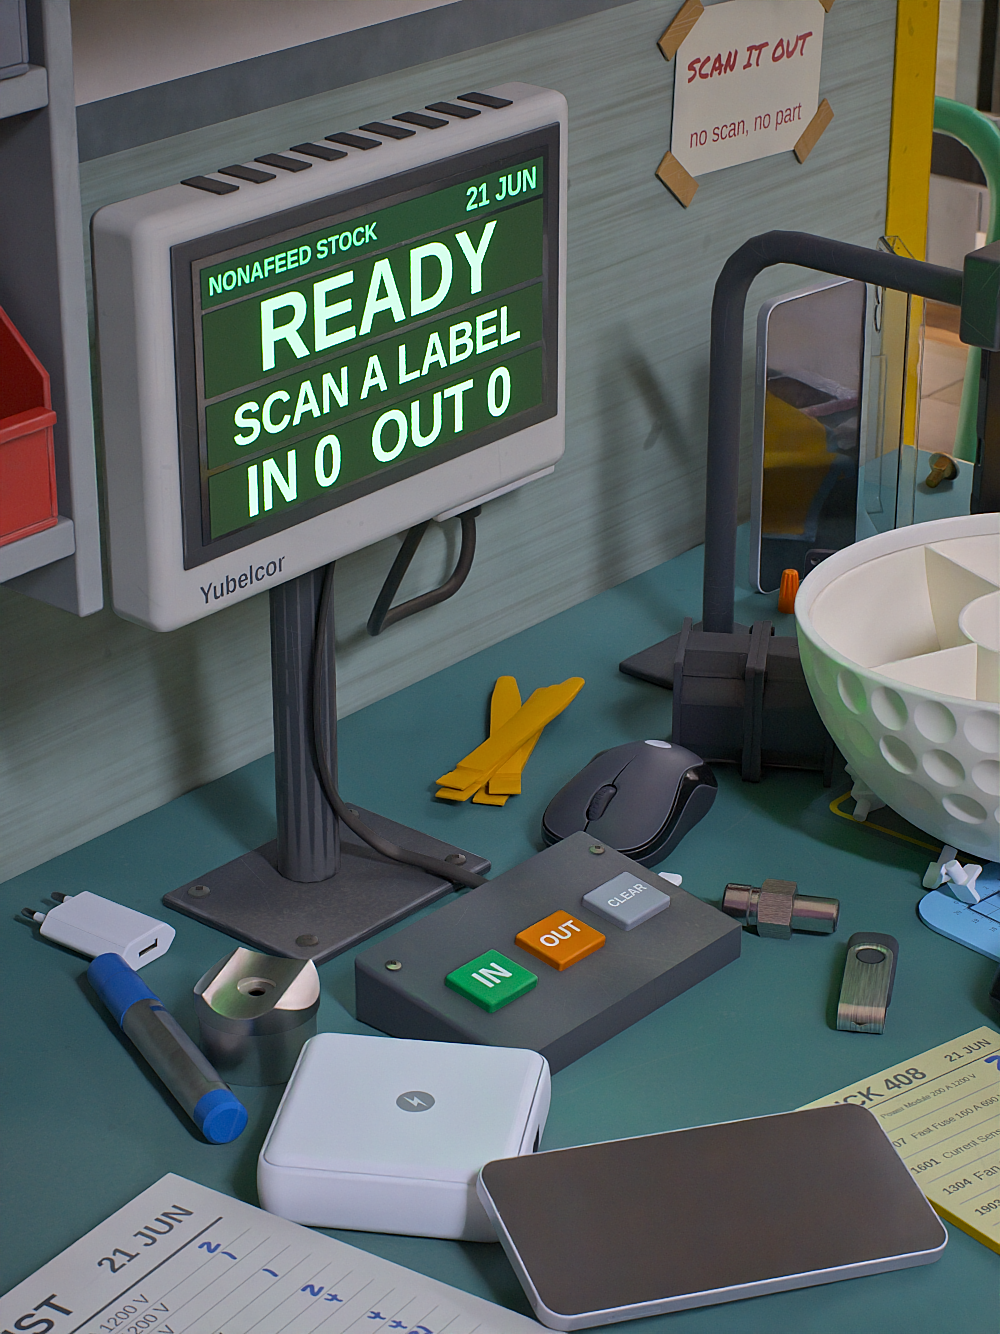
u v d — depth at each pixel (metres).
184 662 1.538
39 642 1.461
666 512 1.807
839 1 1.797
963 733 1.364
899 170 1.887
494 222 1.354
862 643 1.527
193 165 1.451
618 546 1.781
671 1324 1.168
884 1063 1.326
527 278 1.381
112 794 1.526
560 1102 1.299
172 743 1.548
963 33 4.485
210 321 1.241
